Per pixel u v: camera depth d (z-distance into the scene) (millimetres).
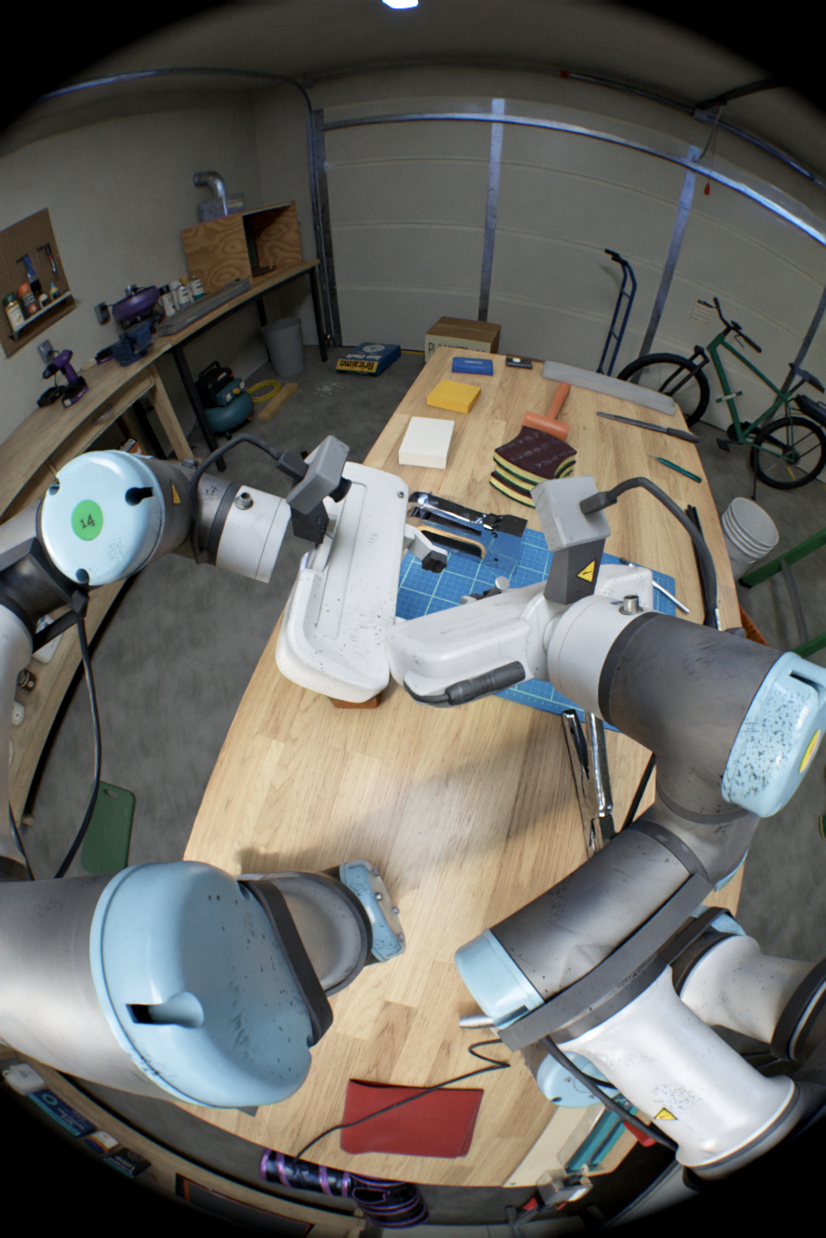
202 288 1562
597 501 183
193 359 2070
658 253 1584
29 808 1058
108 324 1308
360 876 252
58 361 866
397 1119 201
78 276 946
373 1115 198
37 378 1049
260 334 2623
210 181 1181
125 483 134
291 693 516
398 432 805
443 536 634
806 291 1189
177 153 866
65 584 152
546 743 484
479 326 2241
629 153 1011
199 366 2154
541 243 1826
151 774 1228
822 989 60
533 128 1059
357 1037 284
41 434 942
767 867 997
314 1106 208
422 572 612
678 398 2461
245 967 66
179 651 1495
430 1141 173
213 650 1502
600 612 191
